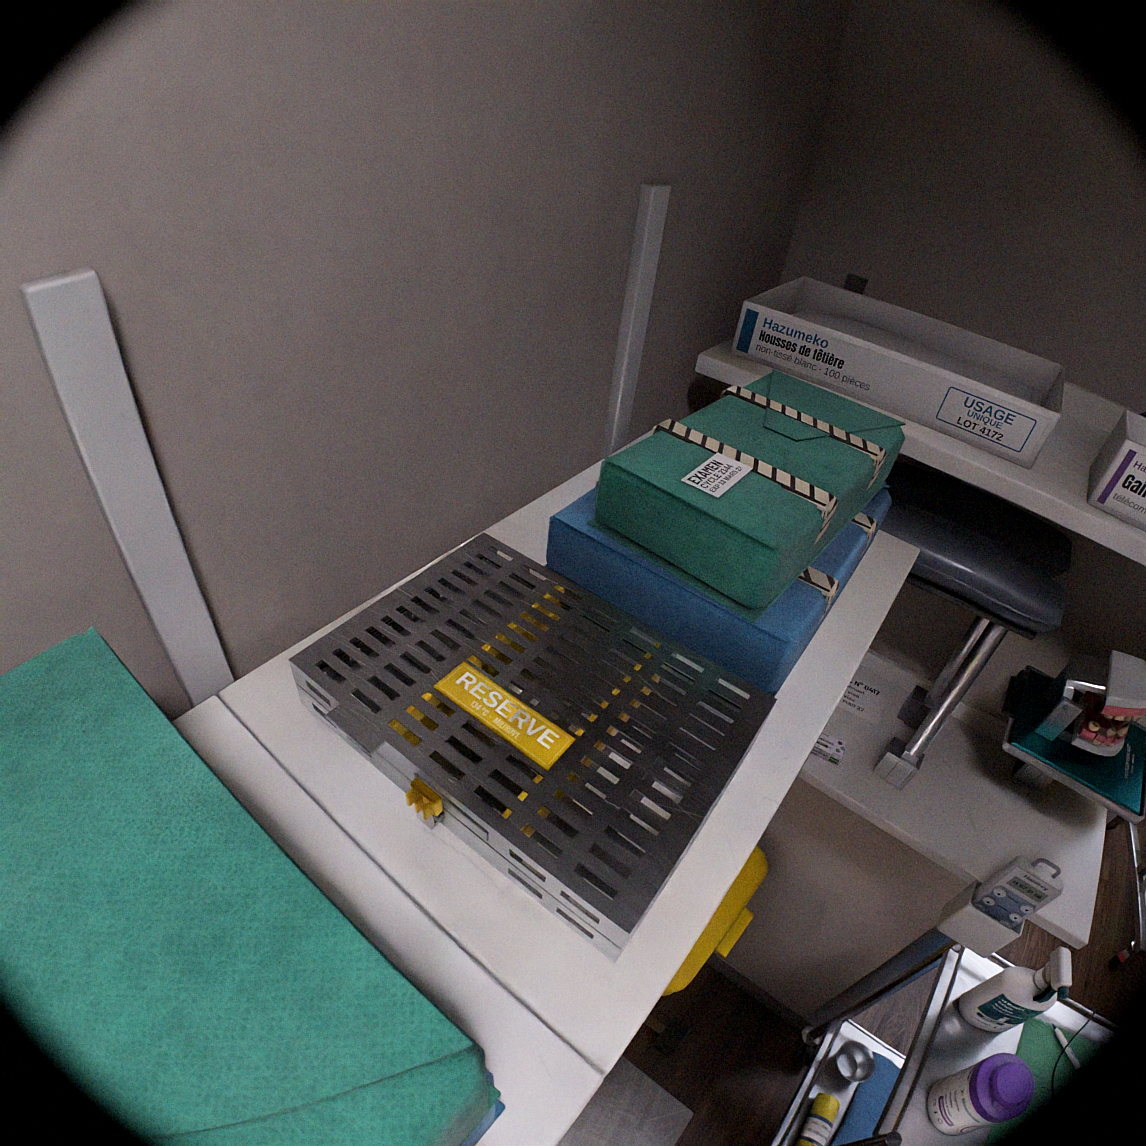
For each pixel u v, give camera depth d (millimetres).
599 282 455
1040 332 590
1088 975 1646
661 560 372
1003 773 777
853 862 1123
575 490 516
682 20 381
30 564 233
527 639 335
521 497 510
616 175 411
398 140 276
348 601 403
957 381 488
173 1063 122
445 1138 125
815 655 397
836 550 402
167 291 230
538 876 251
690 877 280
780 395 456
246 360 272
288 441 311
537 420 476
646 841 255
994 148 538
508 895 267
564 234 400
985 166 551
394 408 357
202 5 183
